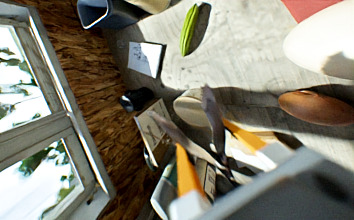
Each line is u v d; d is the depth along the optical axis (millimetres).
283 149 55
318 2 158
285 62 196
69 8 464
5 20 369
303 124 203
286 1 175
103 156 388
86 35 485
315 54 114
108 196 360
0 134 295
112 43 527
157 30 346
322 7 157
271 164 52
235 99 262
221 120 83
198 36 275
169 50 338
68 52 407
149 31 366
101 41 537
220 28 242
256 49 215
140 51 409
